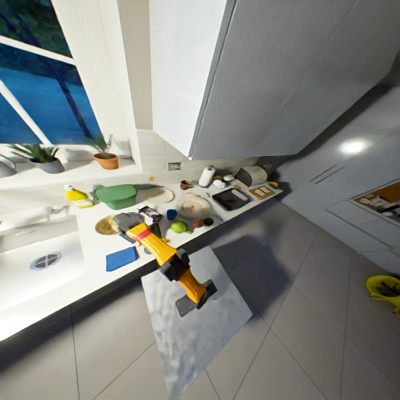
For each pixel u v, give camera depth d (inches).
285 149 38.41
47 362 28.01
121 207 28.34
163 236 26.65
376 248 77.56
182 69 12.67
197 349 17.72
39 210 24.23
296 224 93.19
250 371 34.35
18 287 20.96
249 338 39.35
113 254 21.32
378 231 74.31
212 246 61.07
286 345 40.30
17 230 21.69
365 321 52.27
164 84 15.86
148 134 23.84
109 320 34.94
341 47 16.03
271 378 34.34
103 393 26.94
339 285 62.39
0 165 19.05
